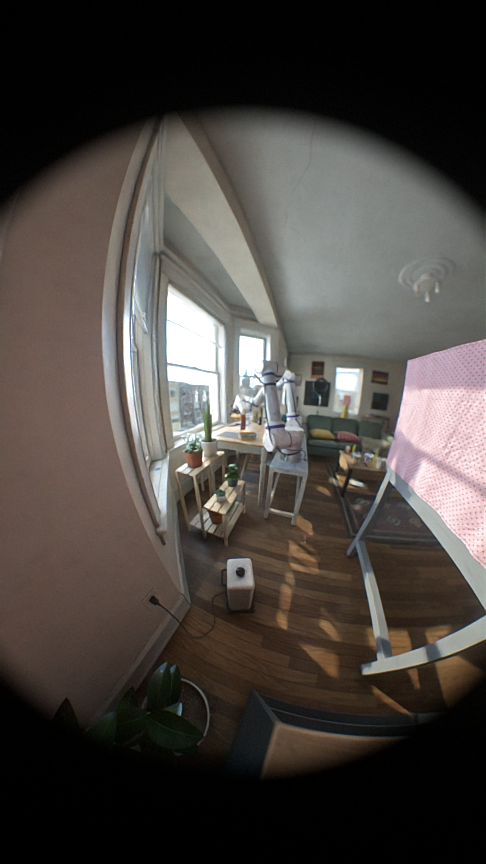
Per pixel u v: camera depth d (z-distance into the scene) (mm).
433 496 337
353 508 1404
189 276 1112
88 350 216
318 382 4713
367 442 2169
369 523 768
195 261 1086
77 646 138
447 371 292
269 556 996
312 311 2047
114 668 192
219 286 1562
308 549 1025
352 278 1108
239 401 1622
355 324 2158
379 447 2059
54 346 156
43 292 106
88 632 178
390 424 4143
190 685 230
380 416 3951
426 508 360
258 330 2347
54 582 154
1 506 101
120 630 264
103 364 254
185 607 609
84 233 105
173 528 1018
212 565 923
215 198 377
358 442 2316
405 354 2801
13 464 123
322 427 2854
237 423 2083
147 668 299
